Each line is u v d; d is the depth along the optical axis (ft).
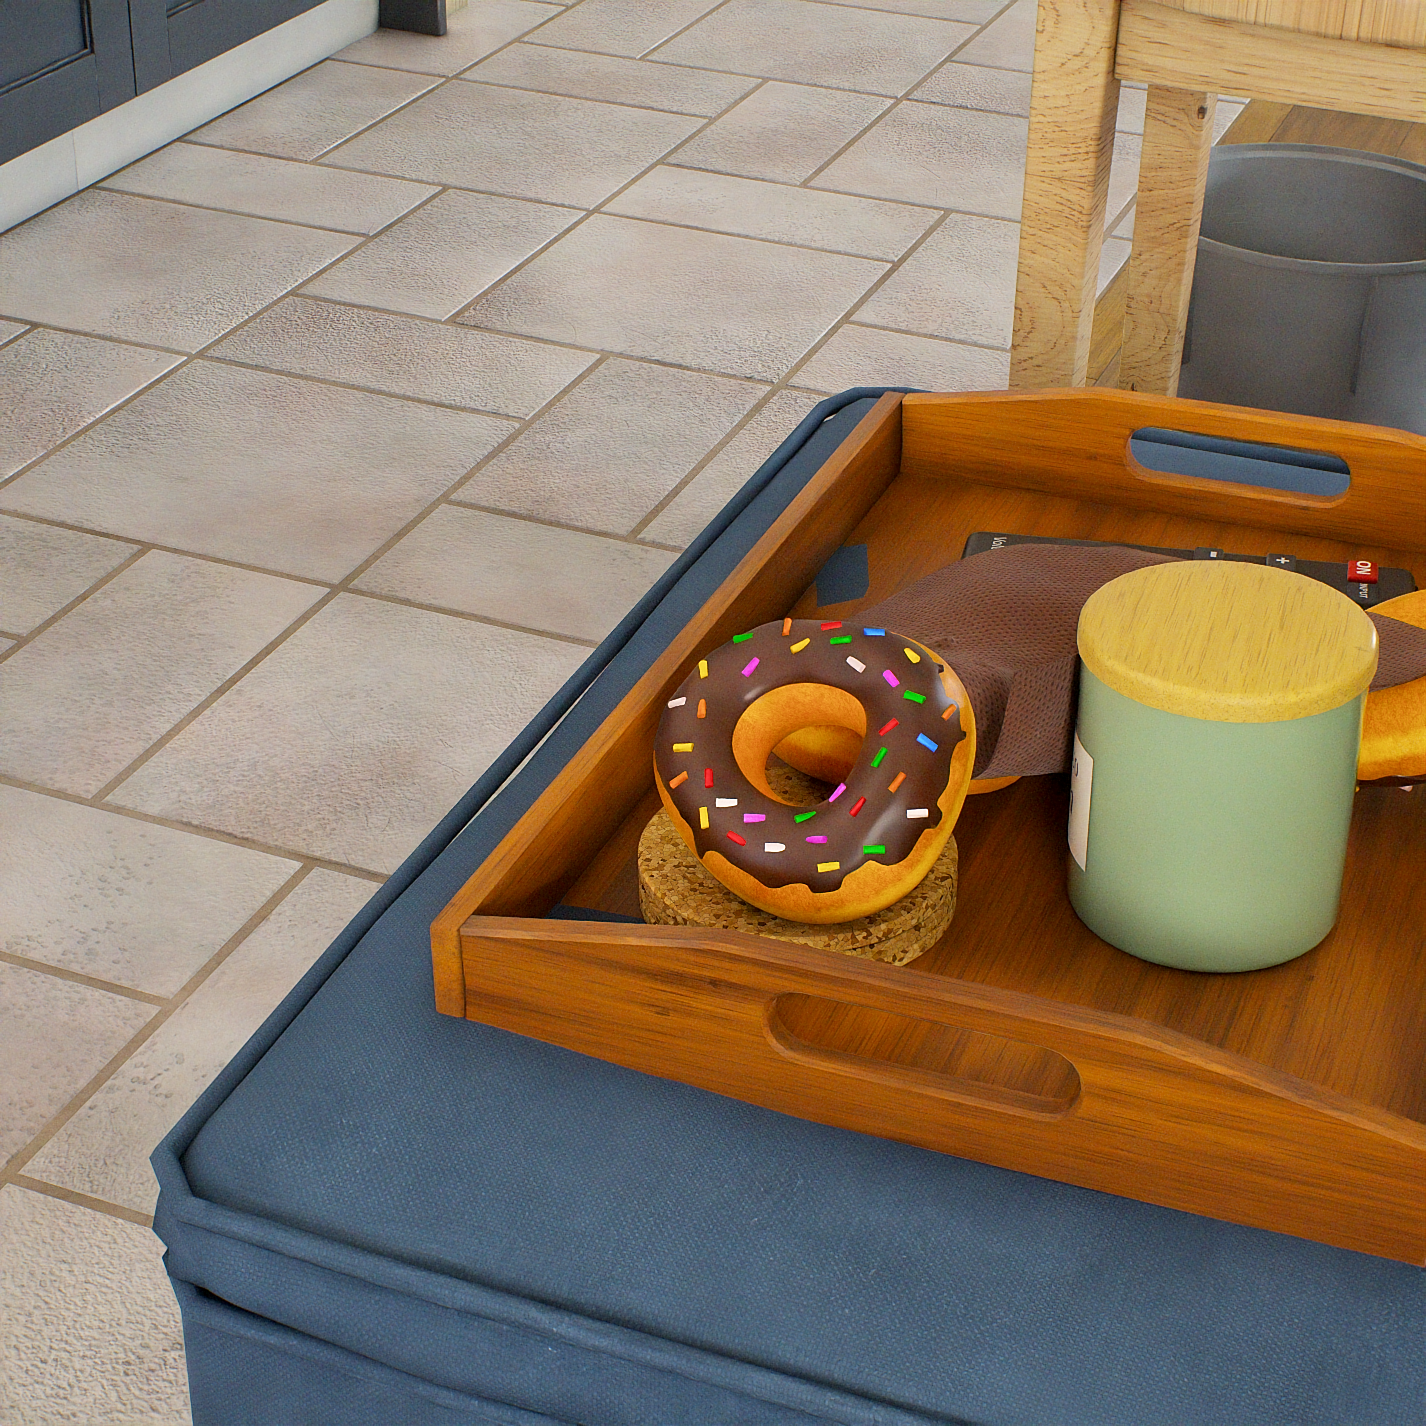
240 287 7.609
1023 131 9.005
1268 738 2.471
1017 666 2.901
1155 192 5.383
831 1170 2.397
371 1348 2.358
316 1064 2.512
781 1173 2.392
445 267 7.785
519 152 8.679
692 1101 2.475
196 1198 2.380
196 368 7.106
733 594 3.104
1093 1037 2.293
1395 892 2.740
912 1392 2.185
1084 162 4.465
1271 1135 2.272
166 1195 2.395
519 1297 2.275
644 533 6.341
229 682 5.695
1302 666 2.485
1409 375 5.748
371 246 7.915
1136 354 5.568
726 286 7.717
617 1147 2.419
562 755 3.051
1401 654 2.819
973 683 2.744
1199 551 3.285
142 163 8.489
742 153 8.731
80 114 7.752
